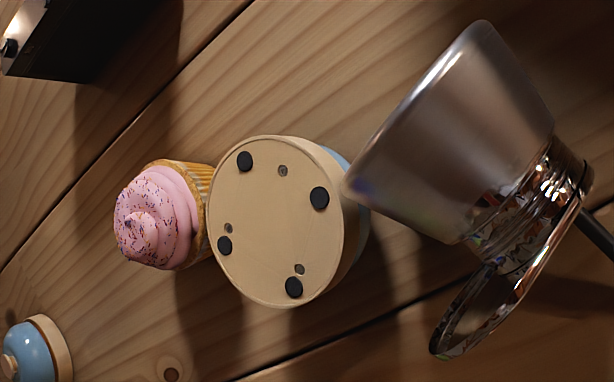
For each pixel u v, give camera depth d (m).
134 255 0.297
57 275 0.447
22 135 0.464
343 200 0.231
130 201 0.299
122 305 0.397
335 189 0.229
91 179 0.405
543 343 0.235
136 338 0.392
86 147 0.406
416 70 0.260
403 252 0.271
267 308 0.320
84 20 0.332
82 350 0.438
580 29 0.216
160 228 0.291
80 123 0.408
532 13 0.227
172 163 0.307
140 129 0.368
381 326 0.280
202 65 0.333
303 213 0.239
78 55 0.361
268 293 0.253
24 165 0.465
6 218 0.496
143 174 0.307
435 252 0.262
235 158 0.257
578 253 0.225
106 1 0.325
